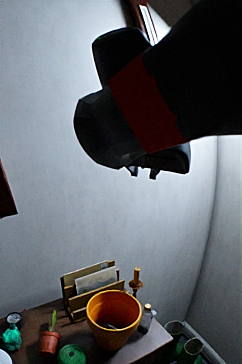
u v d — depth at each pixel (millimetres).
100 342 536
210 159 695
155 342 511
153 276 901
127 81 109
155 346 501
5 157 570
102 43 201
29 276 754
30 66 474
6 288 758
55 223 685
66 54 469
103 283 685
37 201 642
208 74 56
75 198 661
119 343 505
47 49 458
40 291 794
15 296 781
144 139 129
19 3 385
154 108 104
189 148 303
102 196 675
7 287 757
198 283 1024
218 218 796
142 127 123
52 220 678
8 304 791
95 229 724
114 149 196
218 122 70
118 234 754
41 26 425
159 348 494
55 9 402
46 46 453
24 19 410
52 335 581
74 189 647
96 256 776
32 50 455
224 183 705
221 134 78
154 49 76
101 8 405
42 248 715
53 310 733
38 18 412
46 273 763
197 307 1057
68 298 699
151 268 874
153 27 414
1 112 517
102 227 726
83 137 233
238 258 717
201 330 1037
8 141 553
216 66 50
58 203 657
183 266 931
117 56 204
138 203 714
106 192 672
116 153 201
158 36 453
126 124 147
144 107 110
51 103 527
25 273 745
